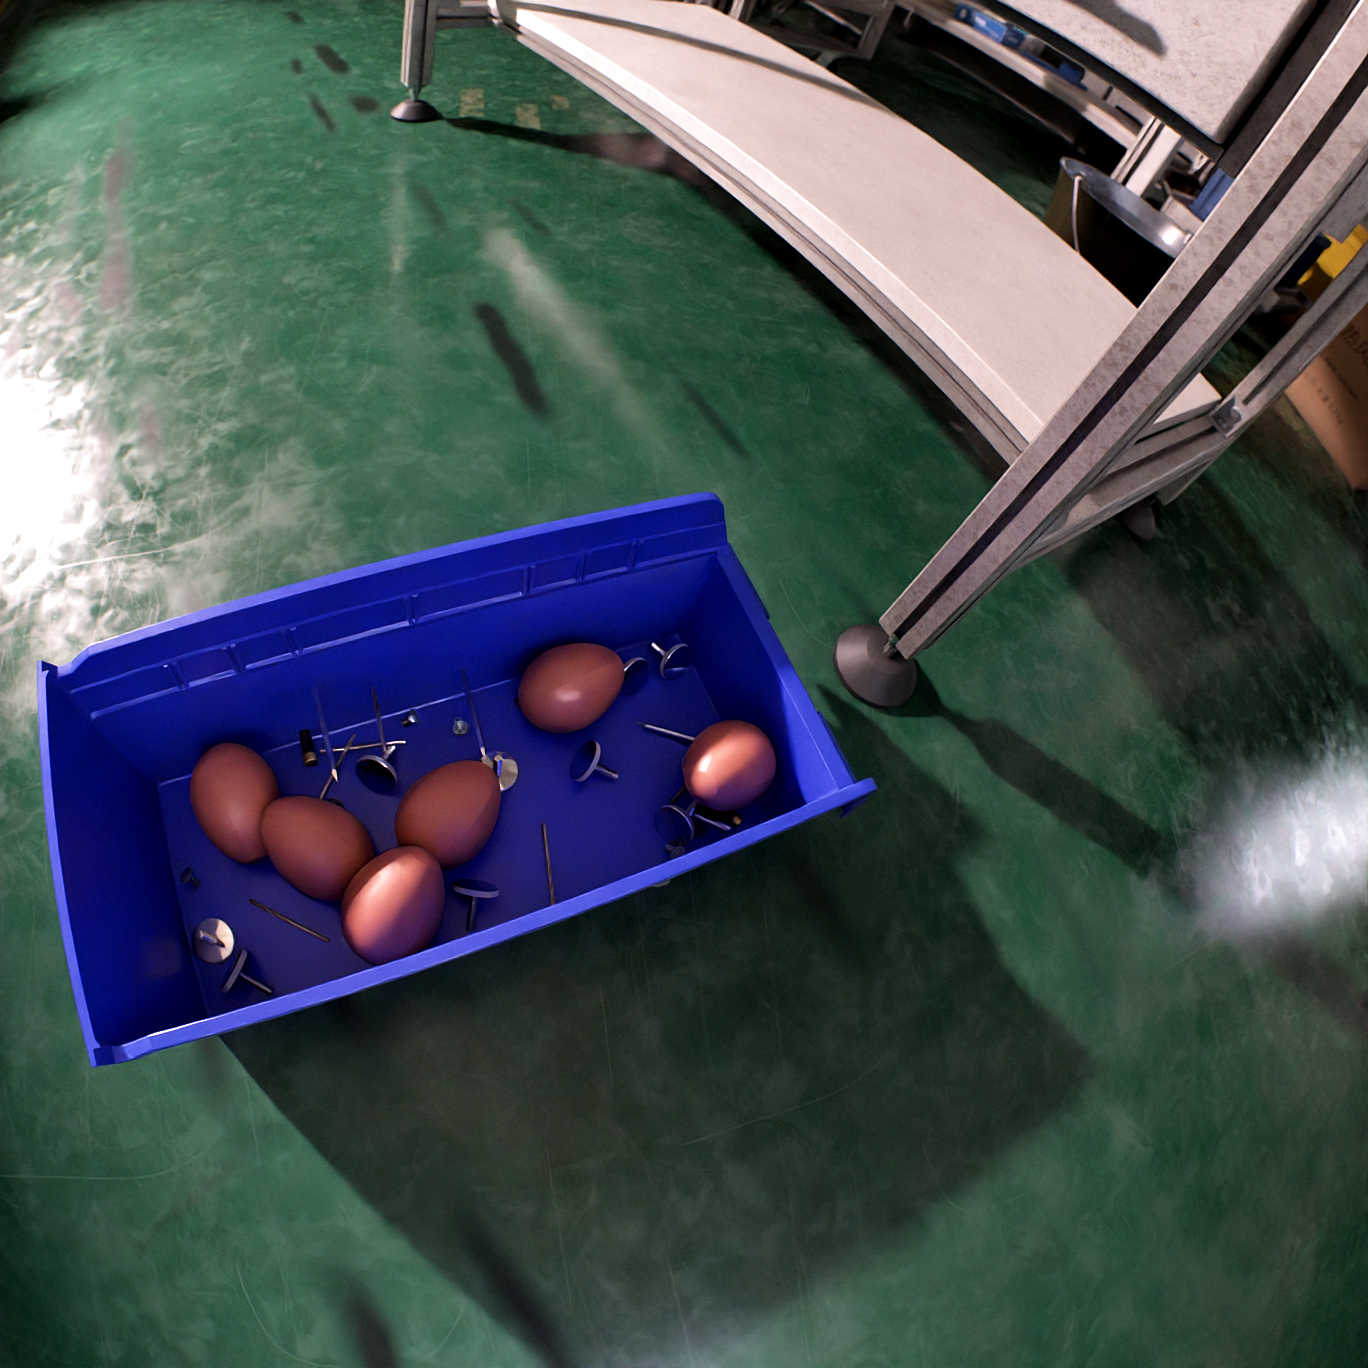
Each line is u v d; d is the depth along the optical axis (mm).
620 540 458
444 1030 419
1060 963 535
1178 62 213
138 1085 349
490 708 521
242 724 431
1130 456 552
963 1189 434
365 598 396
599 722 536
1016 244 670
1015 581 722
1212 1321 394
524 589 453
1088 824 604
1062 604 727
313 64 1017
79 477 524
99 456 538
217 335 633
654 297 801
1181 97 223
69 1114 324
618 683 507
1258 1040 540
